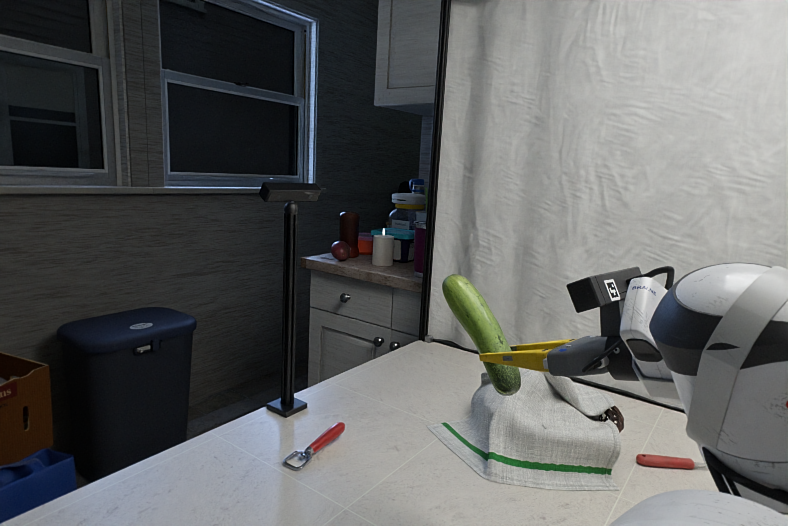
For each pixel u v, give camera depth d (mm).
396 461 897
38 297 2043
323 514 754
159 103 2298
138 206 2302
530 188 1329
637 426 1078
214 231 2634
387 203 3797
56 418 2167
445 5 1360
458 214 1464
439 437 982
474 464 899
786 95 1011
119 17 2131
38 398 1802
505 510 786
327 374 1908
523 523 760
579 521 772
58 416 2172
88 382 1876
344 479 838
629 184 1183
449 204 1469
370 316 1751
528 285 1356
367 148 3517
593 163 1221
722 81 1059
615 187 1201
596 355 522
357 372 1270
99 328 1942
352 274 1744
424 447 946
